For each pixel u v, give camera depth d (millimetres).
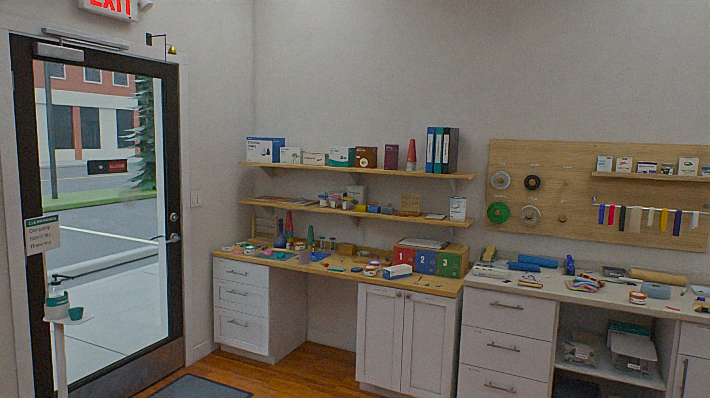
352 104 3360
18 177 2164
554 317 2405
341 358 3471
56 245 1850
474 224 3081
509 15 2844
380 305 2852
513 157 2908
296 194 3653
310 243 3505
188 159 3124
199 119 3204
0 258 2136
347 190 3354
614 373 2359
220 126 3402
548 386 2458
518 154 2893
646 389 2683
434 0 3027
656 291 2311
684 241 2573
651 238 2639
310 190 3594
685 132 2532
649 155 2598
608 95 2668
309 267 3038
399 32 3151
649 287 2339
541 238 2911
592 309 2808
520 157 2890
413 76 3144
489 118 2963
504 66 2890
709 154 2481
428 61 3089
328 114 3453
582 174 2753
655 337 2574
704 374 2133
